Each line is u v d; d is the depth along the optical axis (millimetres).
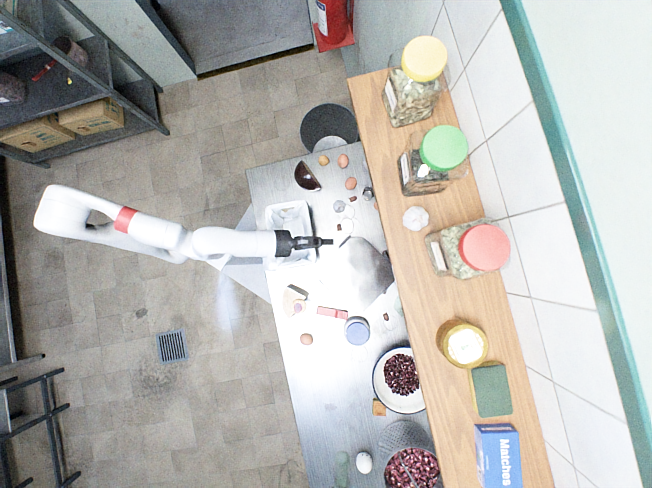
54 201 624
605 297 366
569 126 375
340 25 1489
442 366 612
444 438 599
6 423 1732
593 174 356
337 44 1617
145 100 2123
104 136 2127
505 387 568
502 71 470
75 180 2294
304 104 2182
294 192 1247
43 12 1510
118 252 2209
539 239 475
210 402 2052
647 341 329
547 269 471
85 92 1675
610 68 304
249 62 2247
